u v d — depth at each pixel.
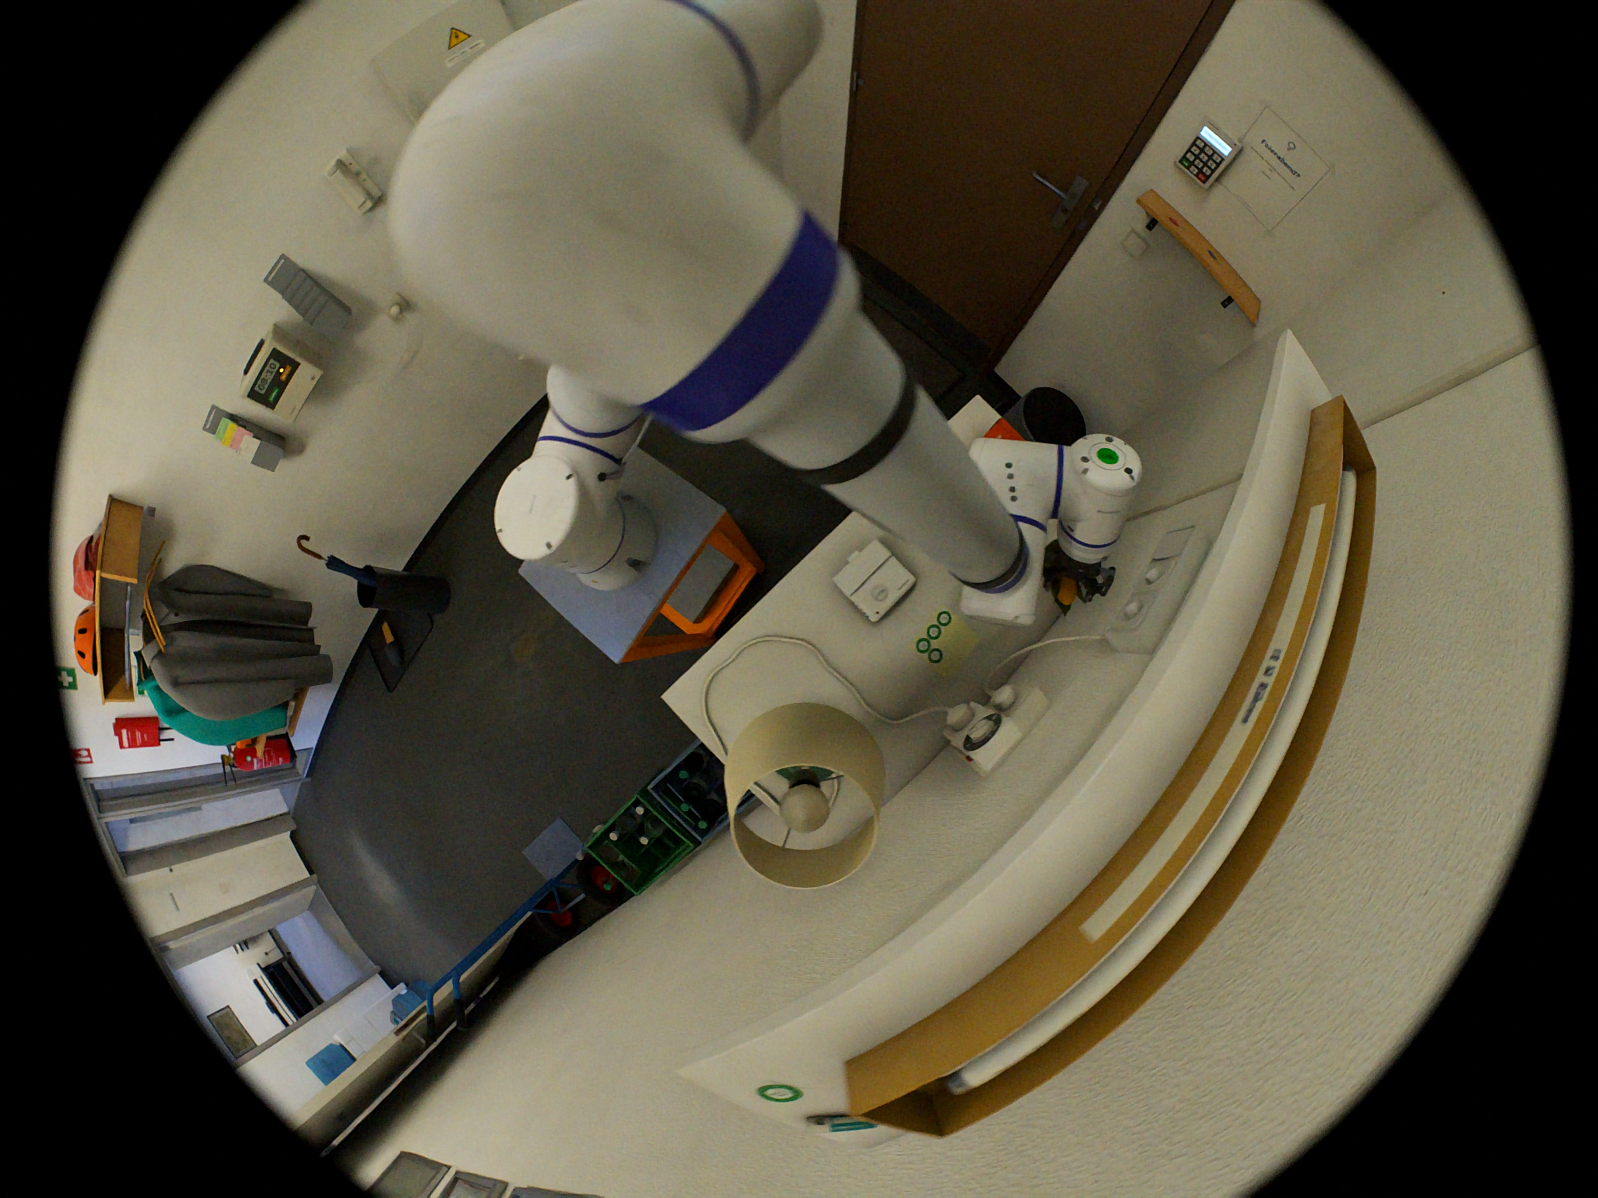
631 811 1.465
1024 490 0.493
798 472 0.229
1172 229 0.586
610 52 0.052
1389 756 0.083
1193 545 0.477
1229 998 0.082
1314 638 0.159
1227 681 0.179
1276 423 0.204
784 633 0.794
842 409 0.184
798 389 0.152
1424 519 0.105
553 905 1.399
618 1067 0.362
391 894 1.407
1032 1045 0.123
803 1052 0.149
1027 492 0.492
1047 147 0.729
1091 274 1.007
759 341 0.131
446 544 1.714
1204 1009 0.090
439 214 0.059
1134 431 1.260
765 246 0.112
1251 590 0.186
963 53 0.587
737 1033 0.162
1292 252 0.388
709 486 1.756
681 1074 0.142
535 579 0.811
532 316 0.097
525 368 1.530
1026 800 0.458
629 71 0.058
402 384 1.043
